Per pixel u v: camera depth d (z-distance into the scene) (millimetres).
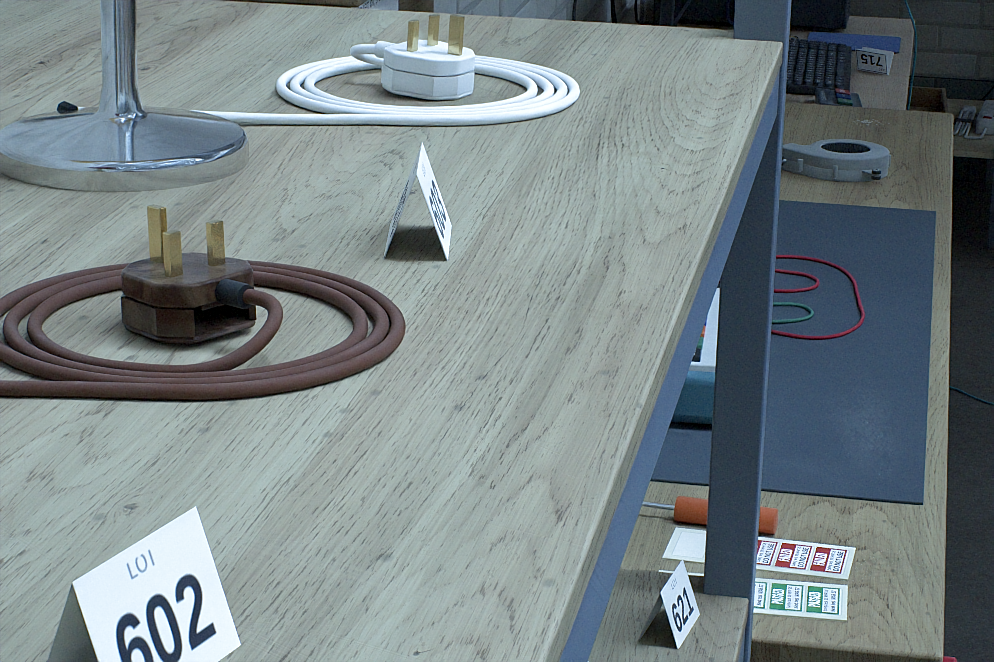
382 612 702
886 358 2419
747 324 1626
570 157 1245
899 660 1771
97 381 880
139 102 1205
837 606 1839
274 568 731
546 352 937
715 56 1512
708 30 1596
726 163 1241
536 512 779
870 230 2887
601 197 1168
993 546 4272
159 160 1160
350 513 775
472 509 780
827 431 2210
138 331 940
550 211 1141
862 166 3120
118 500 780
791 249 2798
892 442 2186
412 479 804
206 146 1184
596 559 777
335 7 1644
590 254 1071
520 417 865
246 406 869
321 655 674
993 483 4569
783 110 1595
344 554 743
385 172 1205
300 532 758
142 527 759
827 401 2290
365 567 733
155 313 927
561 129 1306
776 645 1786
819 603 1844
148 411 862
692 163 1239
